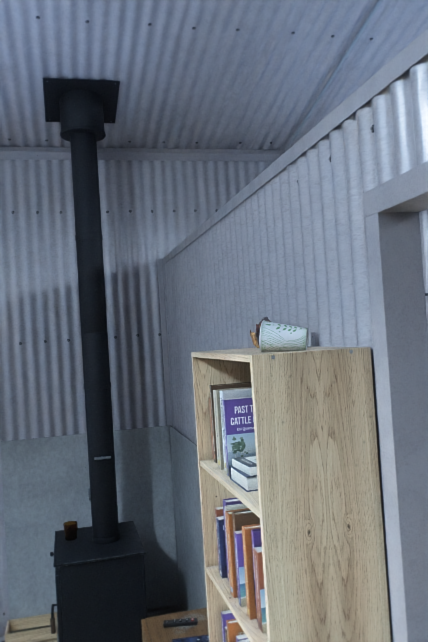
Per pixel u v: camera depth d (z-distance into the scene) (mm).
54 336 4023
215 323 2889
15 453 3903
